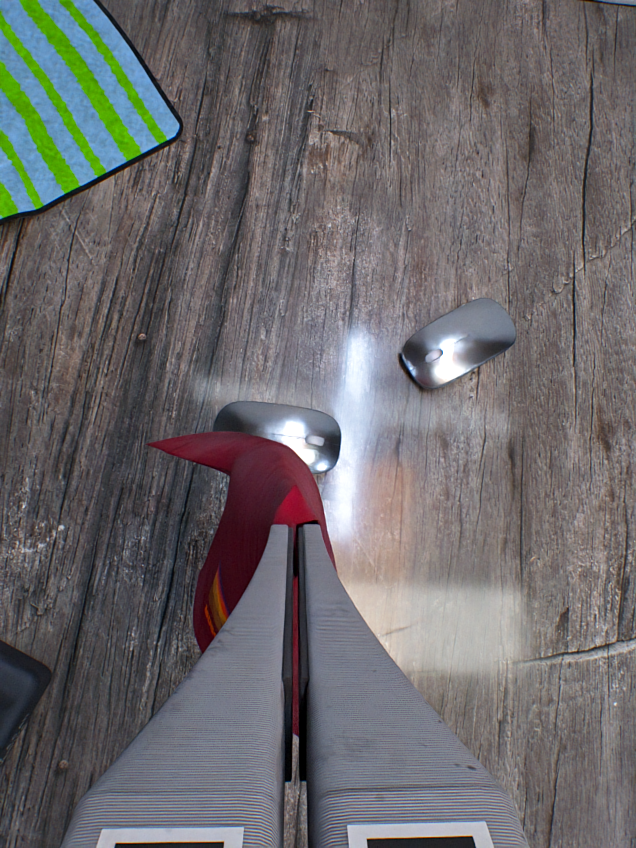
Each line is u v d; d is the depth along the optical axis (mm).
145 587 545
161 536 554
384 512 572
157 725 75
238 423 559
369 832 60
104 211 611
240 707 78
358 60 664
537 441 595
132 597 542
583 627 563
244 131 638
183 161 627
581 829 530
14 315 584
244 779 66
